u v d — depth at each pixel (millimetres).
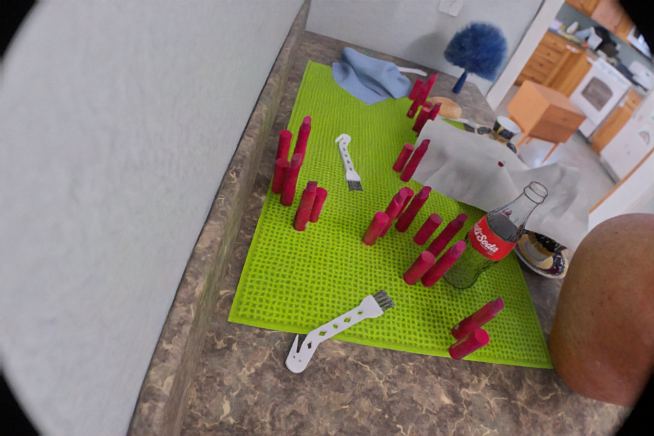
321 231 427
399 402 308
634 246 269
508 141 722
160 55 125
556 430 320
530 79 4310
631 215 313
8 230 64
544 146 3233
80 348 107
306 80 713
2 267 63
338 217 453
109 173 108
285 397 286
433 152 562
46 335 85
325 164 527
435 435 293
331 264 396
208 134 230
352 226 448
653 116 2694
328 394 297
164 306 208
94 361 119
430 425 299
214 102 226
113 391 142
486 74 803
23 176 67
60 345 93
